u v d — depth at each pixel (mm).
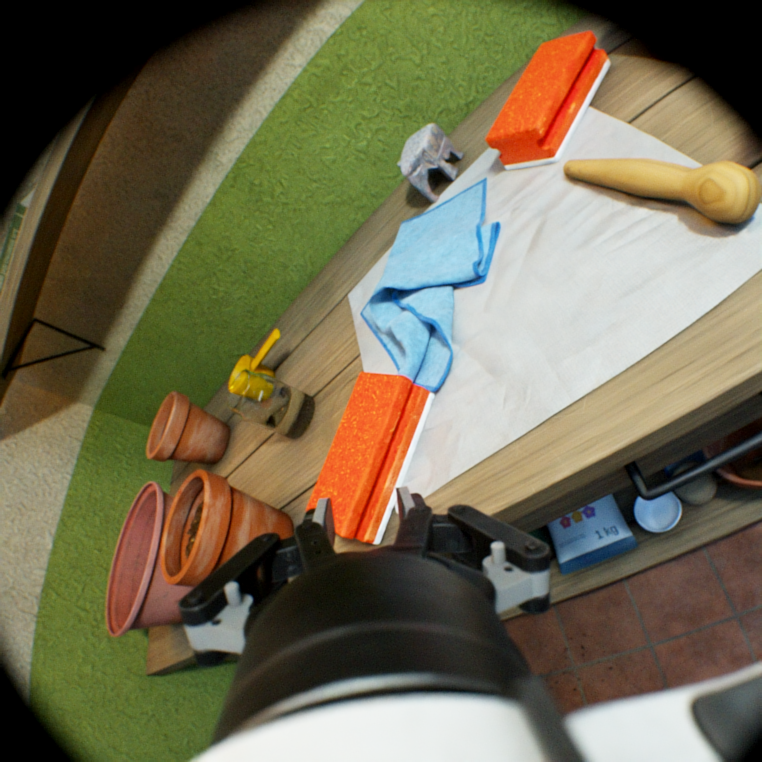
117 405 868
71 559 687
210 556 382
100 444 835
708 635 801
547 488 280
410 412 369
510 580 140
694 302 242
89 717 578
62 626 622
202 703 732
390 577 91
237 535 407
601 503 813
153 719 654
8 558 602
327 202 610
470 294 393
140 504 649
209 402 883
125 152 488
